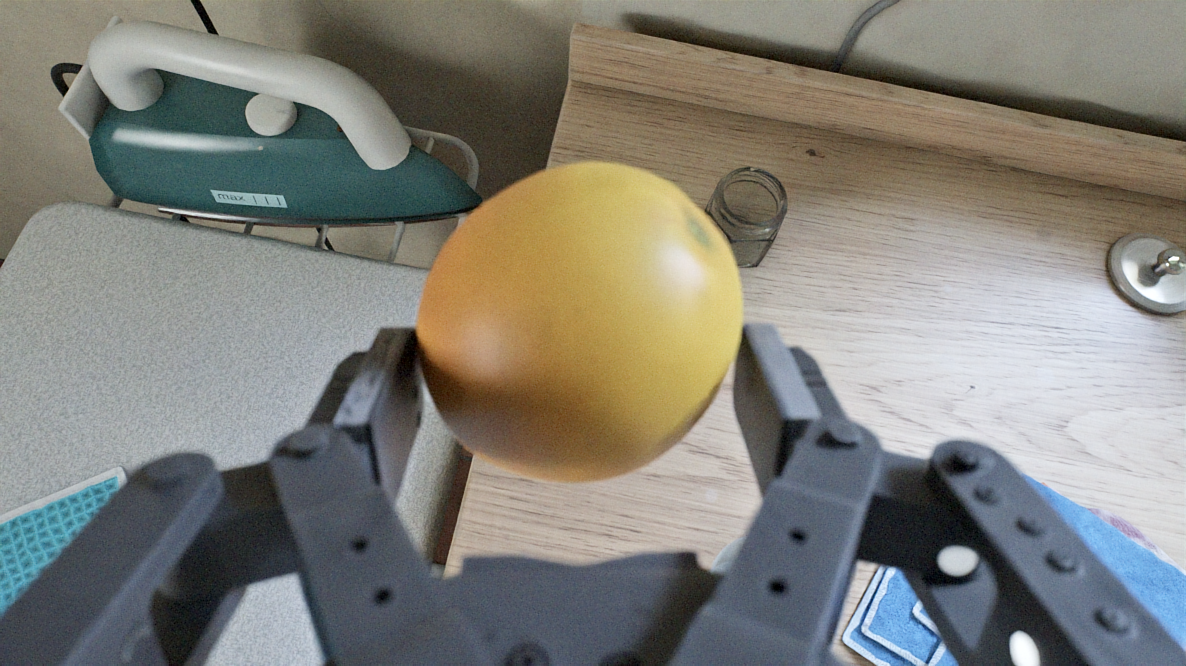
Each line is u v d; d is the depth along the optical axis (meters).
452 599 0.091
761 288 0.542
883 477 0.118
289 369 0.522
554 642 0.086
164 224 0.559
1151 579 0.449
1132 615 0.088
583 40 0.560
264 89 0.483
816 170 0.587
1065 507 0.468
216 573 0.112
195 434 0.499
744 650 0.075
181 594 0.112
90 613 0.087
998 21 0.545
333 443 0.117
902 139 0.595
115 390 0.507
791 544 0.092
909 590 0.456
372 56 0.718
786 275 0.548
